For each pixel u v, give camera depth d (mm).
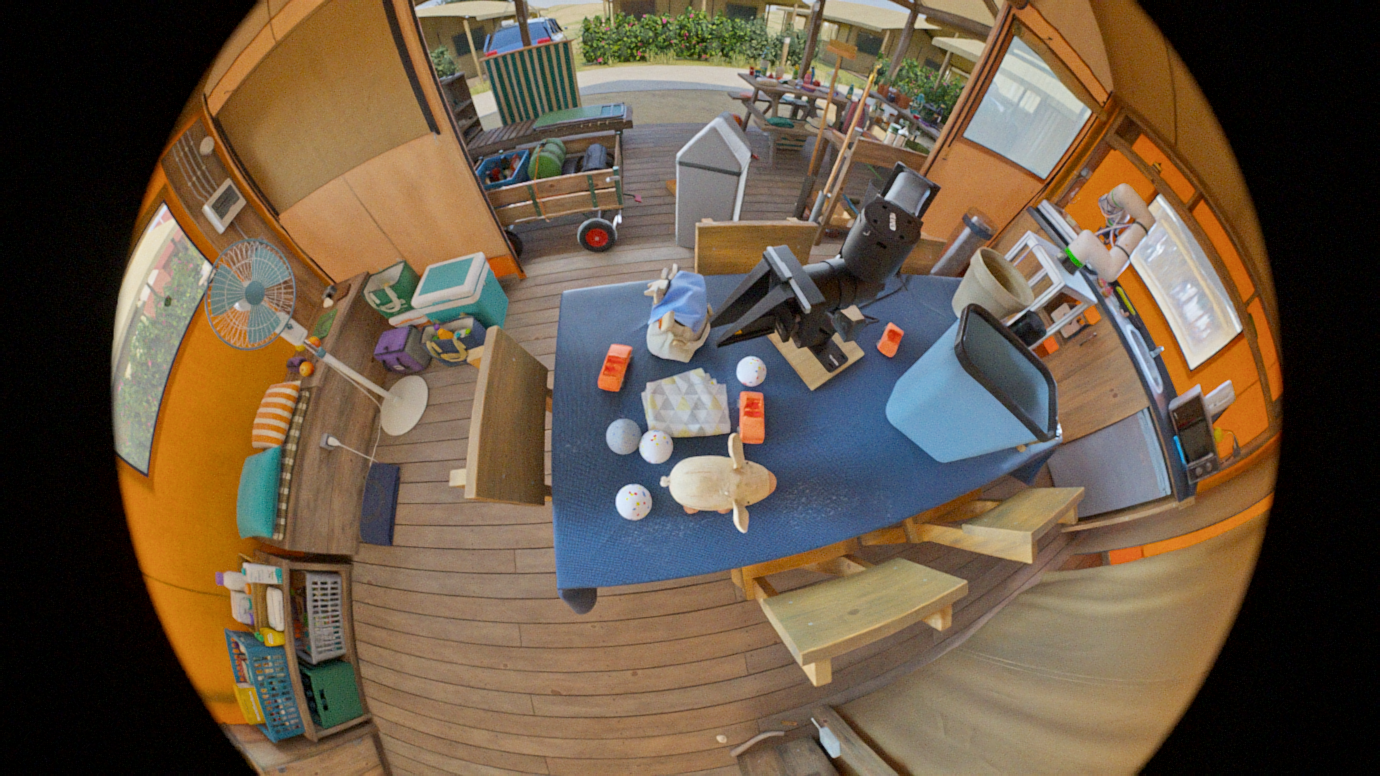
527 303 1718
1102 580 608
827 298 301
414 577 1000
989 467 620
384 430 1295
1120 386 858
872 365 735
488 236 1457
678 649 1010
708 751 799
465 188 1162
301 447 776
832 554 805
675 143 2812
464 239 1410
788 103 2740
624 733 820
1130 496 751
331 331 1044
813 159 1720
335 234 1028
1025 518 526
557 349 698
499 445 548
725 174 1433
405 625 885
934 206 1662
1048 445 655
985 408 428
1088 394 1080
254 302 426
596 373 679
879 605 450
